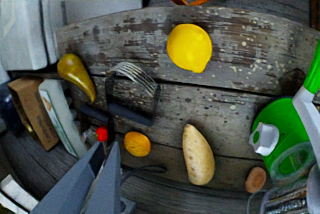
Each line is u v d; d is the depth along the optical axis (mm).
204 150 235
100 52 282
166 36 216
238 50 179
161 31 216
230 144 254
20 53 348
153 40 228
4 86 469
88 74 317
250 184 221
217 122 246
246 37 165
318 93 125
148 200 357
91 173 93
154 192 382
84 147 447
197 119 261
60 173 431
